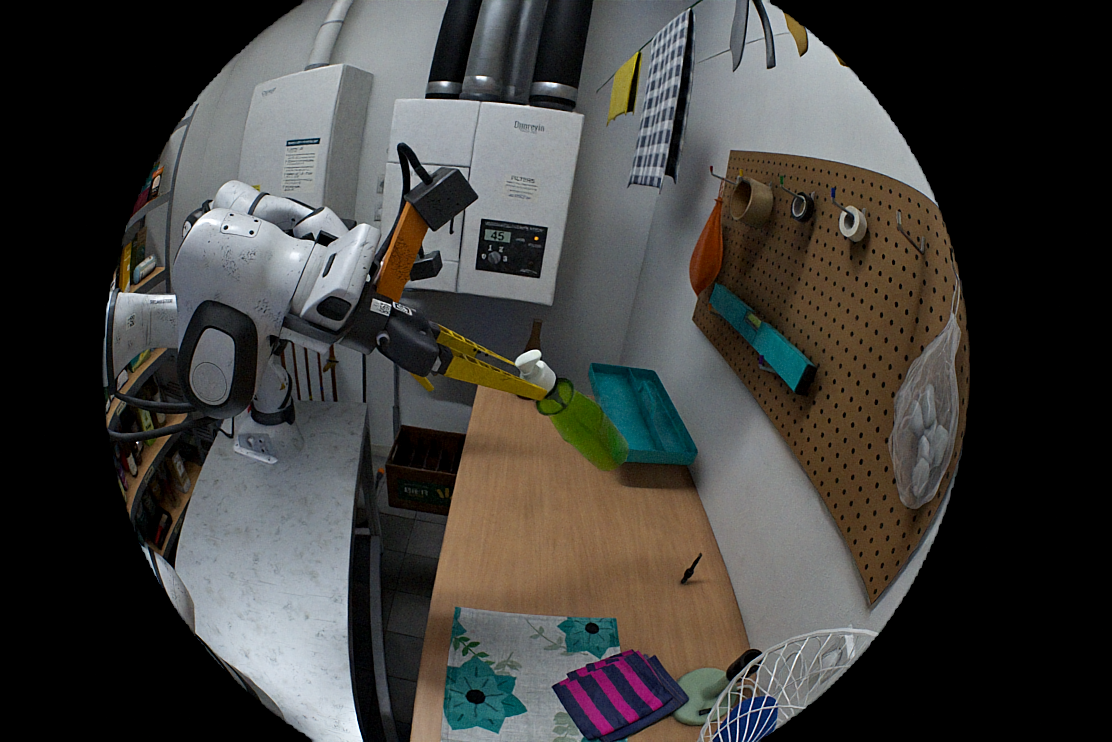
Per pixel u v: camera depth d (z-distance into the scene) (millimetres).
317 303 290
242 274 270
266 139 1138
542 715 443
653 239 1575
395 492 1803
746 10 222
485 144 1165
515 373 483
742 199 757
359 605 1345
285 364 1822
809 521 527
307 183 1235
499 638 564
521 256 1322
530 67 1240
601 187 1563
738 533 731
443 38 1142
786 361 584
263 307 293
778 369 602
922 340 317
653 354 1440
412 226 339
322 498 909
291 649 534
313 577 709
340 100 1137
